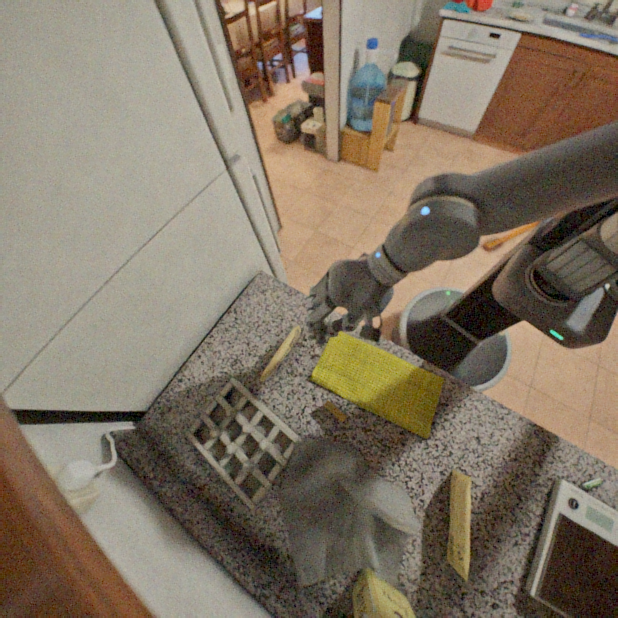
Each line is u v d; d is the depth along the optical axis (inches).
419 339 48.11
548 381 51.83
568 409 49.06
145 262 16.00
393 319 61.12
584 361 52.83
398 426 20.15
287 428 20.09
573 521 15.40
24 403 13.01
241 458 19.28
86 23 8.33
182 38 11.46
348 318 16.73
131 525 13.66
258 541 17.50
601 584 13.66
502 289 25.82
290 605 14.32
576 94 62.14
